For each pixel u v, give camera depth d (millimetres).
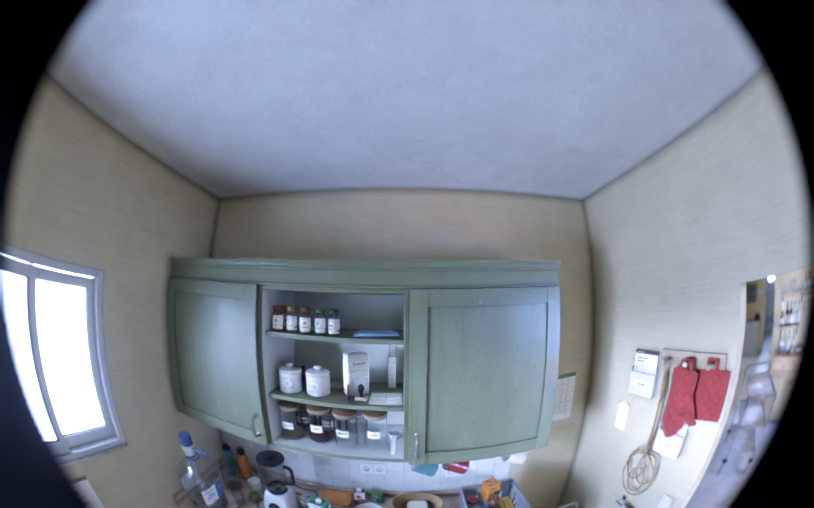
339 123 766
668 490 262
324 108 683
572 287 1227
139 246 687
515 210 1297
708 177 411
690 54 182
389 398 925
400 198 1301
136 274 666
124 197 571
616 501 493
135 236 660
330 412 987
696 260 512
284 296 1081
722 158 316
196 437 829
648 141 629
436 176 1170
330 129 795
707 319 427
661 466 389
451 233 1272
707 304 438
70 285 293
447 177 1176
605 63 389
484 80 565
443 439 787
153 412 596
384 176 1174
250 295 865
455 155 977
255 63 451
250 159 925
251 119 675
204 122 621
